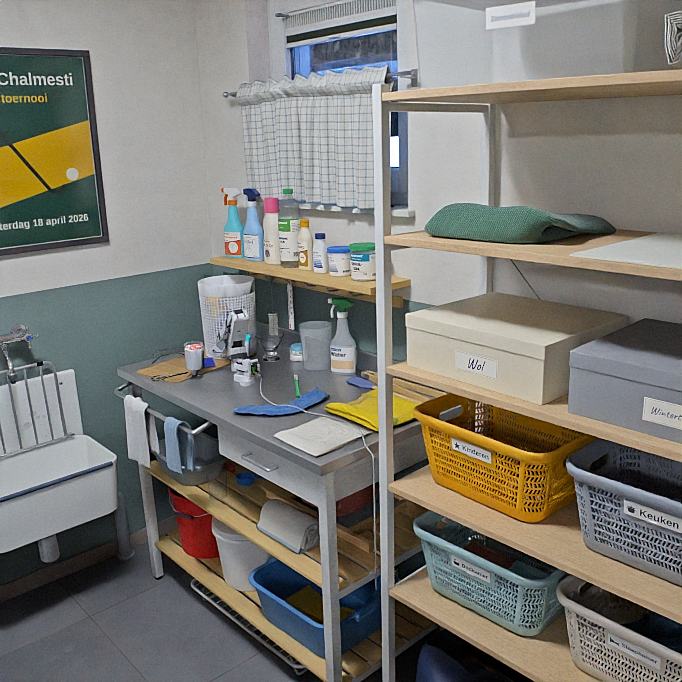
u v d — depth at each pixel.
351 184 2.265
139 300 2.859
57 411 2.675
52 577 2.802
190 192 2.926
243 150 2.731
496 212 1.494
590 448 1.535
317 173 2.377
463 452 1.678
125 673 2.299
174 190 2.875
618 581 1.386
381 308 1.697
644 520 1.362
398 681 2.239
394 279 2.216
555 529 1.582
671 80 1.098
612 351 1.365
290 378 2.402
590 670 1.554
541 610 1.660
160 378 2.429
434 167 2.057
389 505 1.842
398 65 2.180
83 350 2.734
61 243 2.575
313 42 2.442
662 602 1.316
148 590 2.741
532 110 1.783
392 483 1.822
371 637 2.204
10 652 2.399
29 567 2.737
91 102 2.552
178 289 2.972
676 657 1.342
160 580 2.804
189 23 2.779
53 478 2.690
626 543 1.413
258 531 2.212
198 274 3.025
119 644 2.438
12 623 2.551
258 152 2.568
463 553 1.722
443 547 1.769
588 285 1.771
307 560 2.051
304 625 2.108
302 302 2.653
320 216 2.476
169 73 2.763
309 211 2.514
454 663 1.955
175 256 2.934
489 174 1.875
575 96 1.526
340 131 2.216
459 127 1.961
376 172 1.616
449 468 1.744
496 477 1.625
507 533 1.574
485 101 1.688
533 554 1.508
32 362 2.605
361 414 1.993
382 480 1.827
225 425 2.065
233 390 2.302
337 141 2.228
